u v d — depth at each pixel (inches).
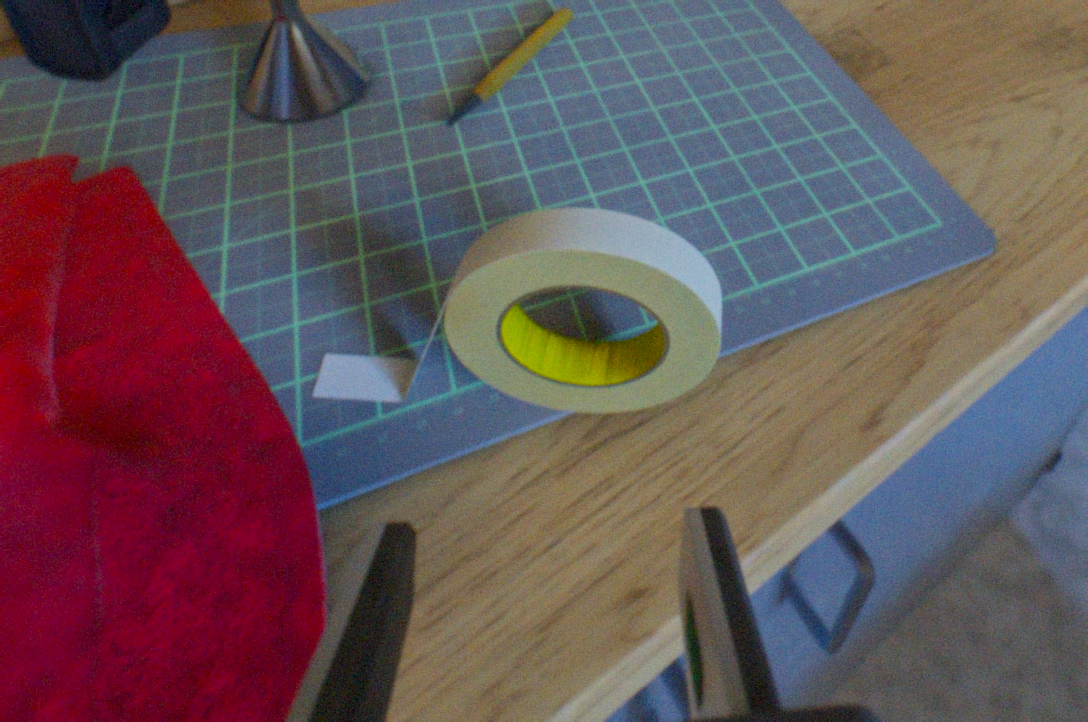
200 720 7.99
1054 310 13.65
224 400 10.55
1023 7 22.28
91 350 10.95
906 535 23.15
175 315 11.51
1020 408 23.89
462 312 9.70
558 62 17.71
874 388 12.02
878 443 11.31
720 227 14.15
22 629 8.35
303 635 8.64
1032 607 40.94
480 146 15.25
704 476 10.69
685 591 6.25
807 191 15.12
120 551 8.74
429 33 18.13
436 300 12.33
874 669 38.06
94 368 10.74
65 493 8.87
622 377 10.62
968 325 13.15
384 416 10.75
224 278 12.28
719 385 11.81
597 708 9.03
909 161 16.12
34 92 15.27
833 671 29.82
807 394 11.83
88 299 11.58
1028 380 22.01
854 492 11.37
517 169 14.84
